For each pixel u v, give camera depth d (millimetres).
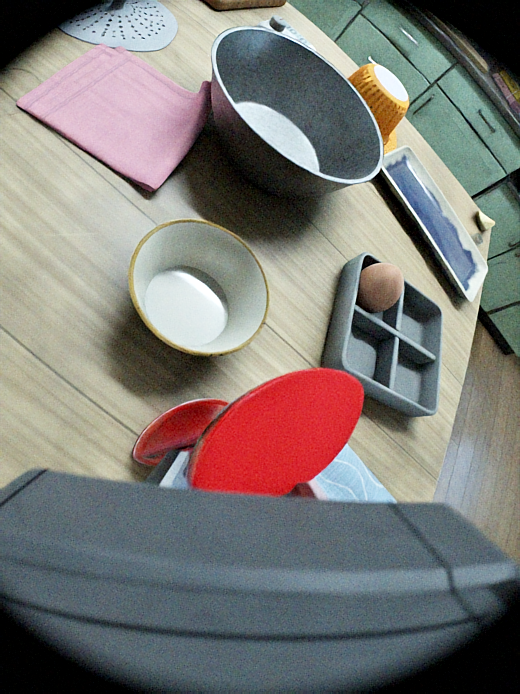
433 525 57
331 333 293
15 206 202
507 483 1887
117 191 241
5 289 189
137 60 275
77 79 242
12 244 197
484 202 1561
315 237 329
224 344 221
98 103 245
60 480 59
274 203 314
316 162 356
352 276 305
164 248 219
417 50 1218
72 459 185
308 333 293
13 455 171
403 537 53
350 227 360
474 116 1302
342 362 264
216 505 59
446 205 458
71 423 190
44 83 228
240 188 299
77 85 240
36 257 202
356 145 330
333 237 342
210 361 242
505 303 1905
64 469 182
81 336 205
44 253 205
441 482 1578
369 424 301
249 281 239
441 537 53
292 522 56
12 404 177
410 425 327
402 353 337
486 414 1927
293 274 303
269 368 265
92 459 191
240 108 322
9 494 51
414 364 346
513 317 1939
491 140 1335
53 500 52
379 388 277
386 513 61
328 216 347
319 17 1299
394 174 426
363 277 293
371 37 1270
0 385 176
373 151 313
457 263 447
